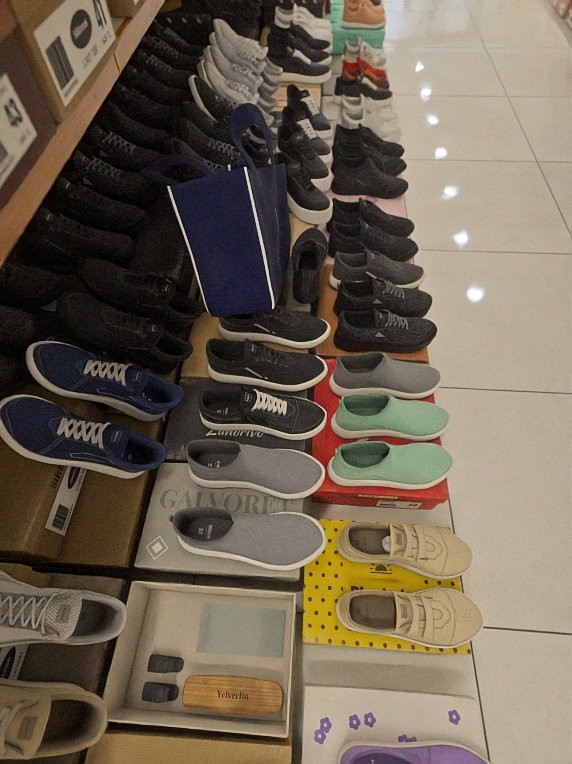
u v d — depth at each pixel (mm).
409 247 1291
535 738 776
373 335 1064
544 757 762
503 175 1749
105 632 627
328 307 1200
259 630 775
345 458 914
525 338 1281
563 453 1077
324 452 958
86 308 804
